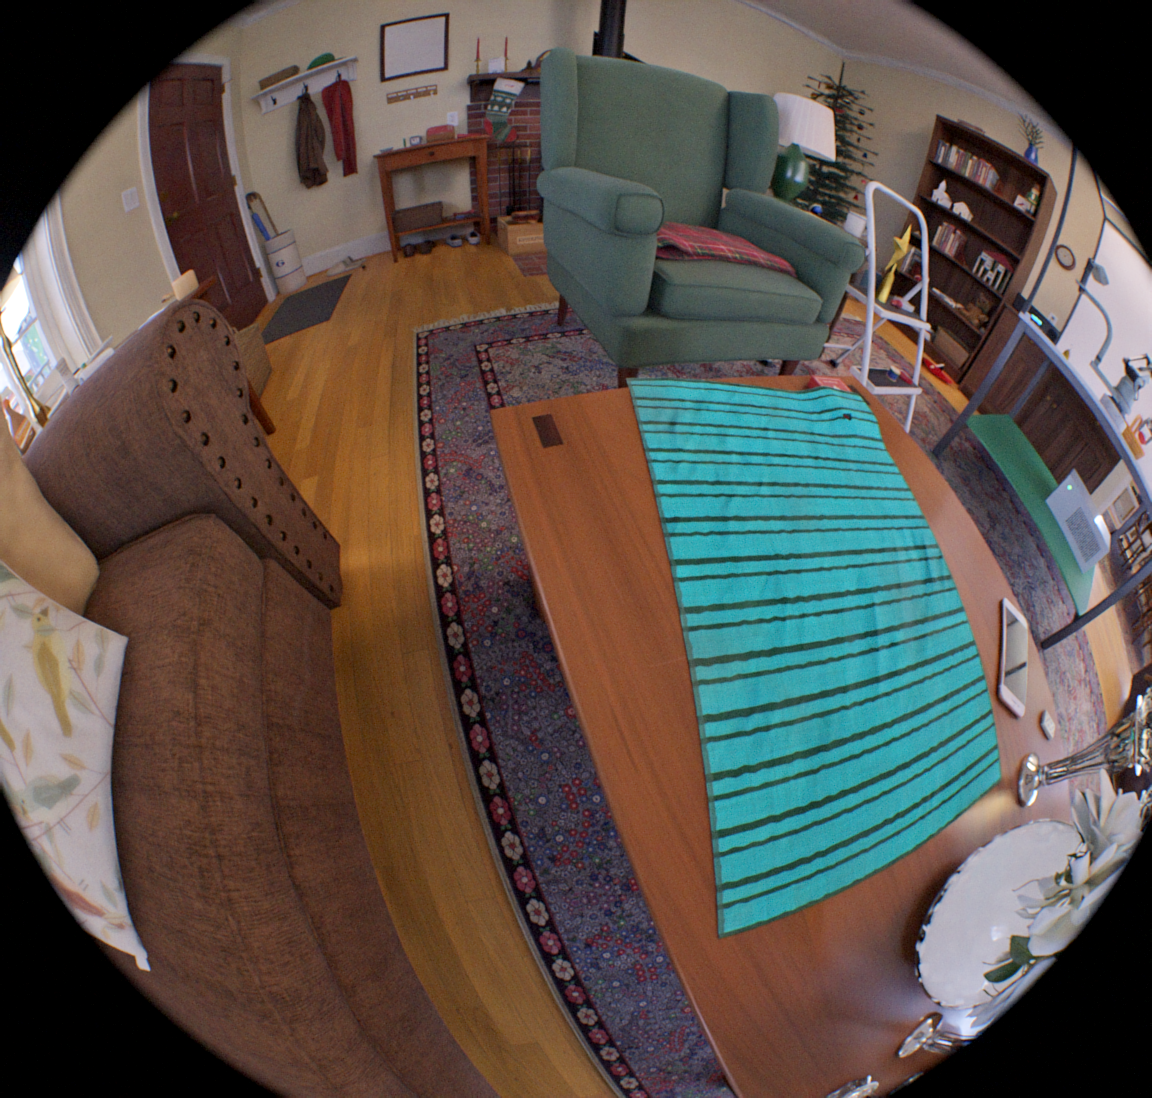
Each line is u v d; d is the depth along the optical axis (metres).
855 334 1.724
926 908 0.135
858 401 0.455
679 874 0.192
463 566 0.809
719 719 0.251
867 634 0.288
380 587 0.775
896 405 1.337
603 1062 0.238
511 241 1.816
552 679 0.695
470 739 0.624
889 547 0.342
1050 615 0.782
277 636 0.434
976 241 1.110
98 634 0.172
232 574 0.346
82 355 0.347
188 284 0.475
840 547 0.337
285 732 0.373
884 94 0.826
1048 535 0.714
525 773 0.600
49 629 0.098
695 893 0.183
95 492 0.217
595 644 0.280
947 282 1.557
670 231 0.800
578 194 0.602
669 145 0.779
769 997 0.120
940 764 0.216
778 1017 0.104
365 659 0.688
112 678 0.177
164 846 0.124
